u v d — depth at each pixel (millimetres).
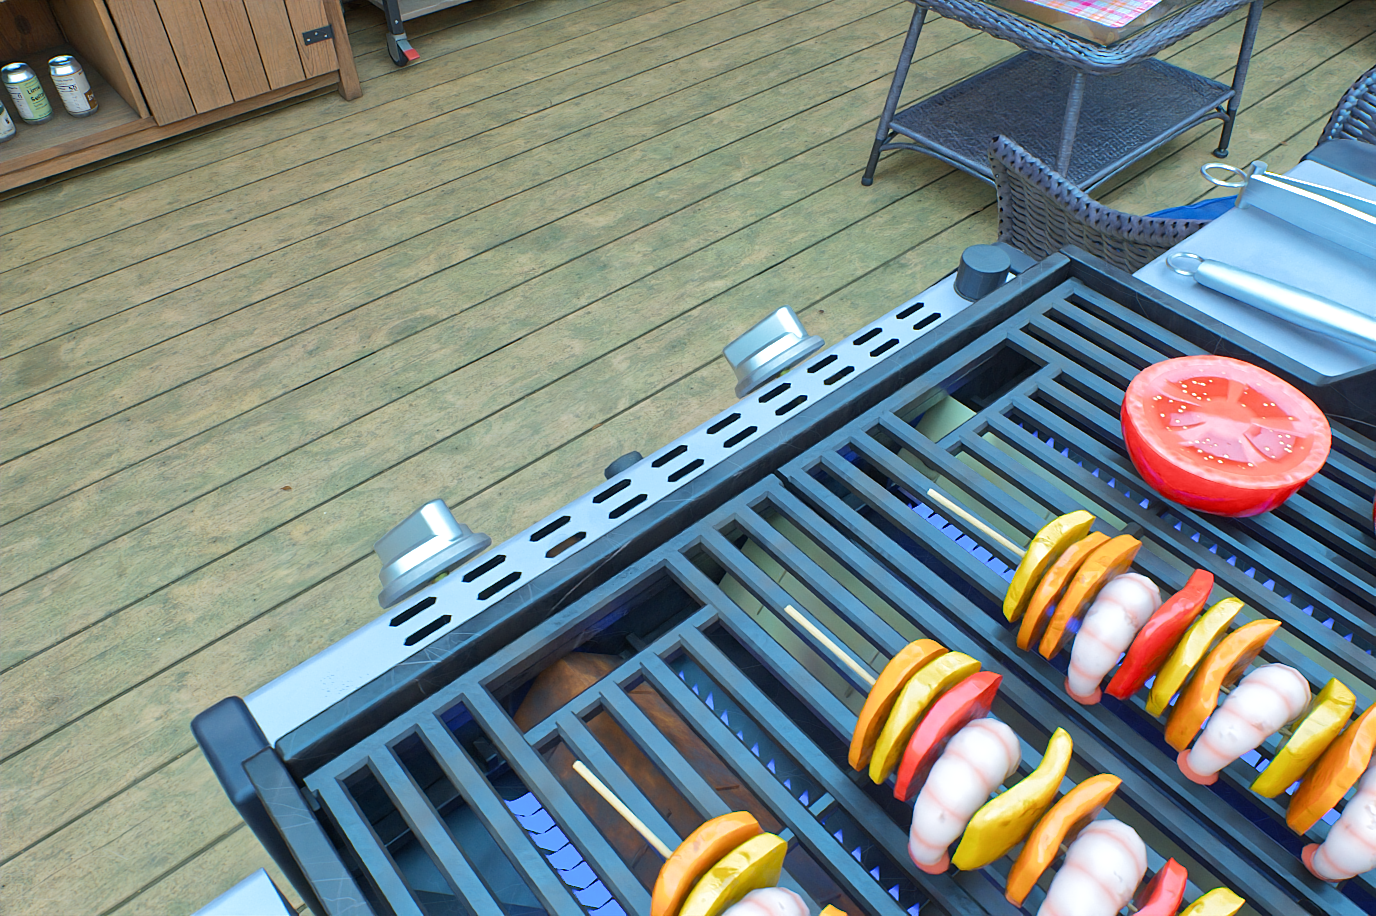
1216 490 458
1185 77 2377
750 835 340
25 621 1506
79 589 1546
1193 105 2282
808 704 430
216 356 1924
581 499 536
